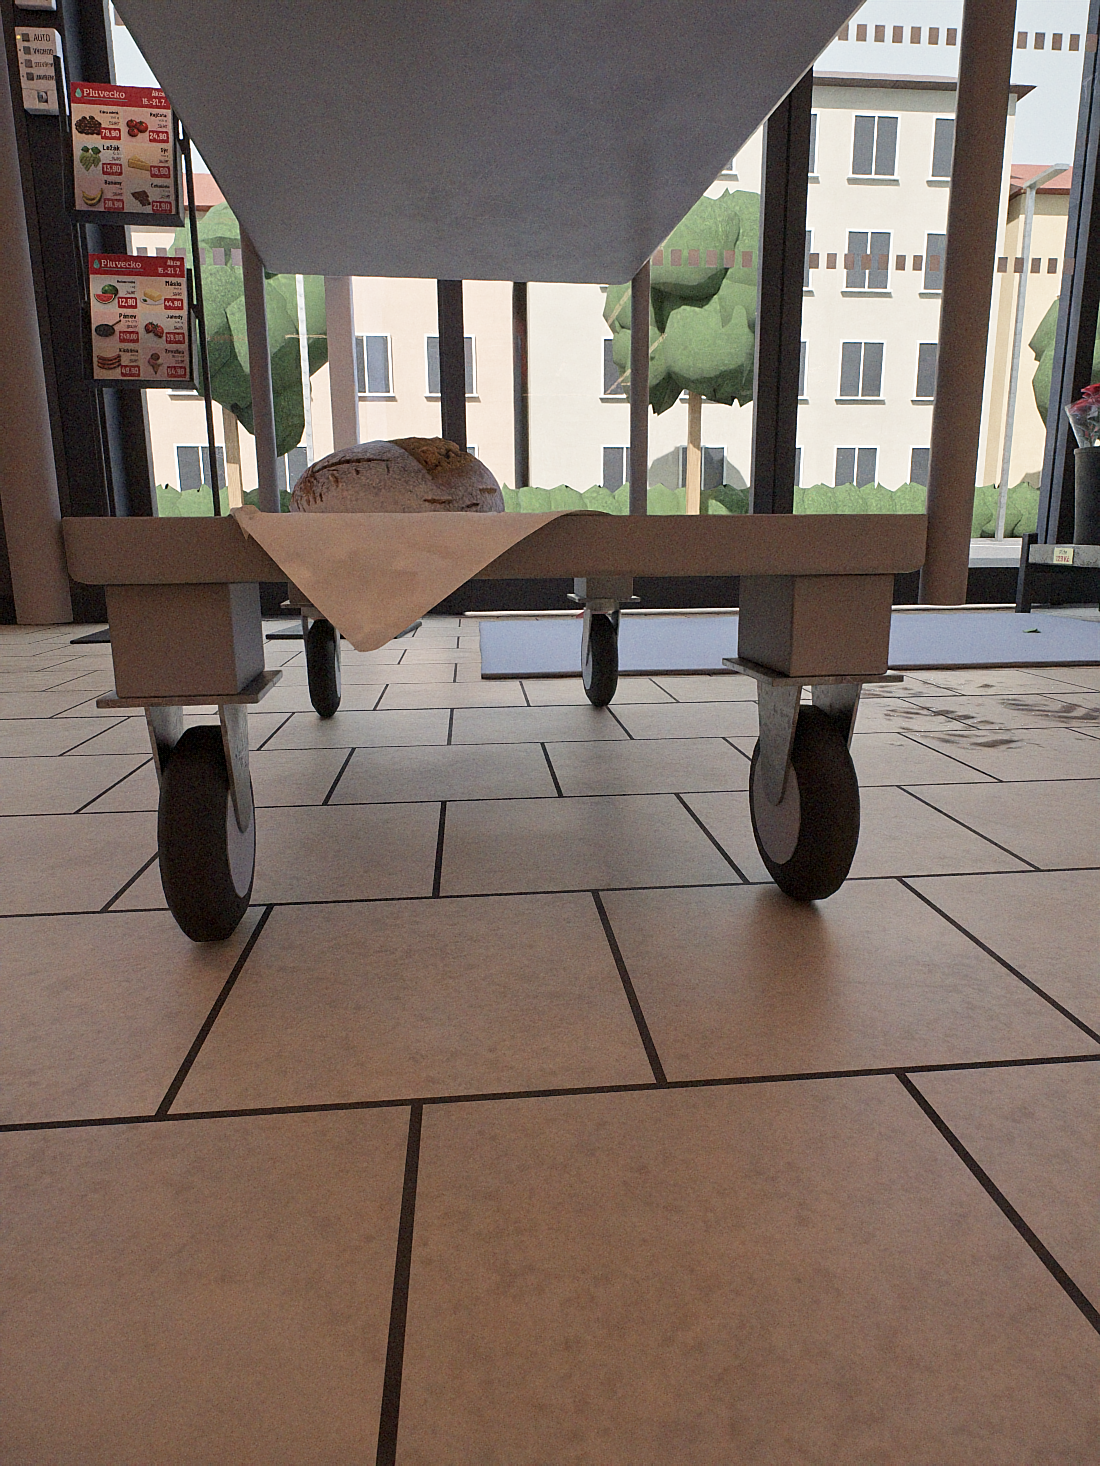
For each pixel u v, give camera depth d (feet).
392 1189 1.087
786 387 8.367
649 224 3.077
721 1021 1.454
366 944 1.735
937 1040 1.396
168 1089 1.286
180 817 1.553
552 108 2.229
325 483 2.737
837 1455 0.771
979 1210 1.047
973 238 1.542
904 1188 1.083
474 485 2.876
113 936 1.777
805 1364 0.855
